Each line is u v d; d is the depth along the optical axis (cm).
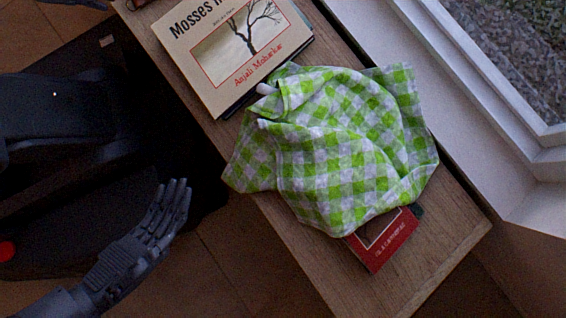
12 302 169.5
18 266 137.3
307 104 95.4
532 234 86.3
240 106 107.0
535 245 89.9
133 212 139.6
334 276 99.9
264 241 173.3
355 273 100.1
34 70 148.3
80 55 149.3
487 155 102.3
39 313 70.8
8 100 99.7
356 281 99.7
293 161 95.8
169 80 108.5
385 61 106.5
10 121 98.2
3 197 136.6
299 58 109.6
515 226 93.7
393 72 105.4
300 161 95.3
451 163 107.1
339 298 99.1
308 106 95.3
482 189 100.8
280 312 168.5
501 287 166.0
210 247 172.9
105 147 124.3
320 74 96.7
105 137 123.0
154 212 84.8
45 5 191.8
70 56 149.2
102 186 148.6
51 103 109.7
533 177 101.4
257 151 98.7
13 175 143.3
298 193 95.0
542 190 95.4
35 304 72.1
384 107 102.8
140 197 140.4
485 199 101.2
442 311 168.8
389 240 93.2
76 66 148.5
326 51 110.0
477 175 101.4
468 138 103.0
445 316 168.4
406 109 104.5
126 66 148.6
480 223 102.2
